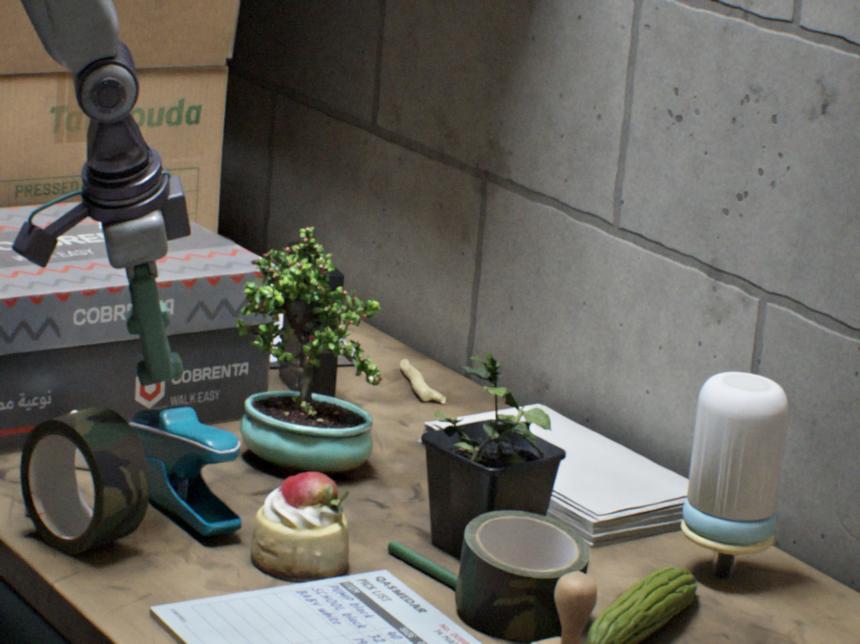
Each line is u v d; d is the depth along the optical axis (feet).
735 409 5.826
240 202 8.651
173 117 7.562
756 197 6.282
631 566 6.060
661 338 6.667
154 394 6.643
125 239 5.585
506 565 5.502
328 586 5.686
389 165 7.788
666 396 6.668
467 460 5.859
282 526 5.746
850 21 5.925
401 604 5.625
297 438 6.383
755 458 5.850
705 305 6.495
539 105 7.067
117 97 5.449
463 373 7.517
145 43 7.398
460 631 5.506
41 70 7.211
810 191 6.102
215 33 7.541
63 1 5.320
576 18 6.882
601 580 5.949
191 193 7.681
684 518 6.000
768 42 6.192
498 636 5.551
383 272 7.869
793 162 6.148
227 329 6.744
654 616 5.520
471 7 7.324
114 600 5.524
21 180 7.283
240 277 6.712
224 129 8.712
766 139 6.230
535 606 5.501
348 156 7.998
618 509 6.234
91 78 5.421
